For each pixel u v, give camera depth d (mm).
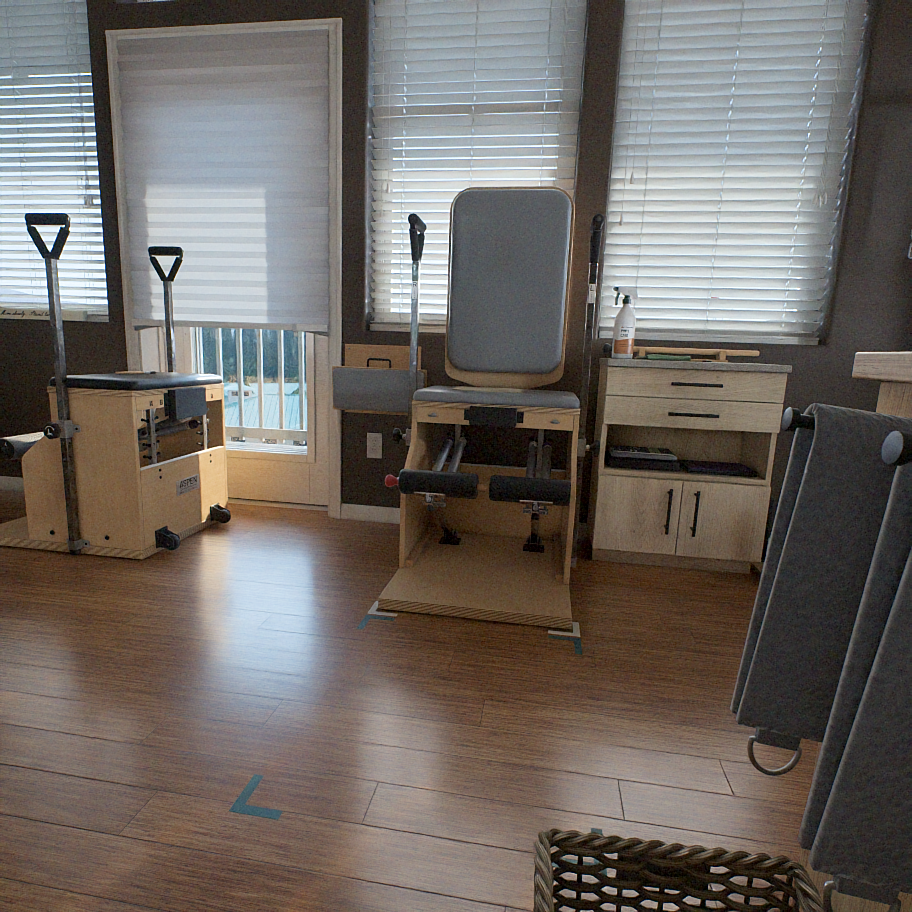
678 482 2106
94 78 2533
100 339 2749
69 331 2768
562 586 1899
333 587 1927
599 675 1456
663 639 1655
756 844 963
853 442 481
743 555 2114
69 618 1648
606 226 2313
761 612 550
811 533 501
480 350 2261
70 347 2782
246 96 2426
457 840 949
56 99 2645
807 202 2231
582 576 2105
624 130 2306
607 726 1256
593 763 1140
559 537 2324
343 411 2616
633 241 2376
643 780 1099
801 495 497
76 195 2701
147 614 1689
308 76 2369
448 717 1266
